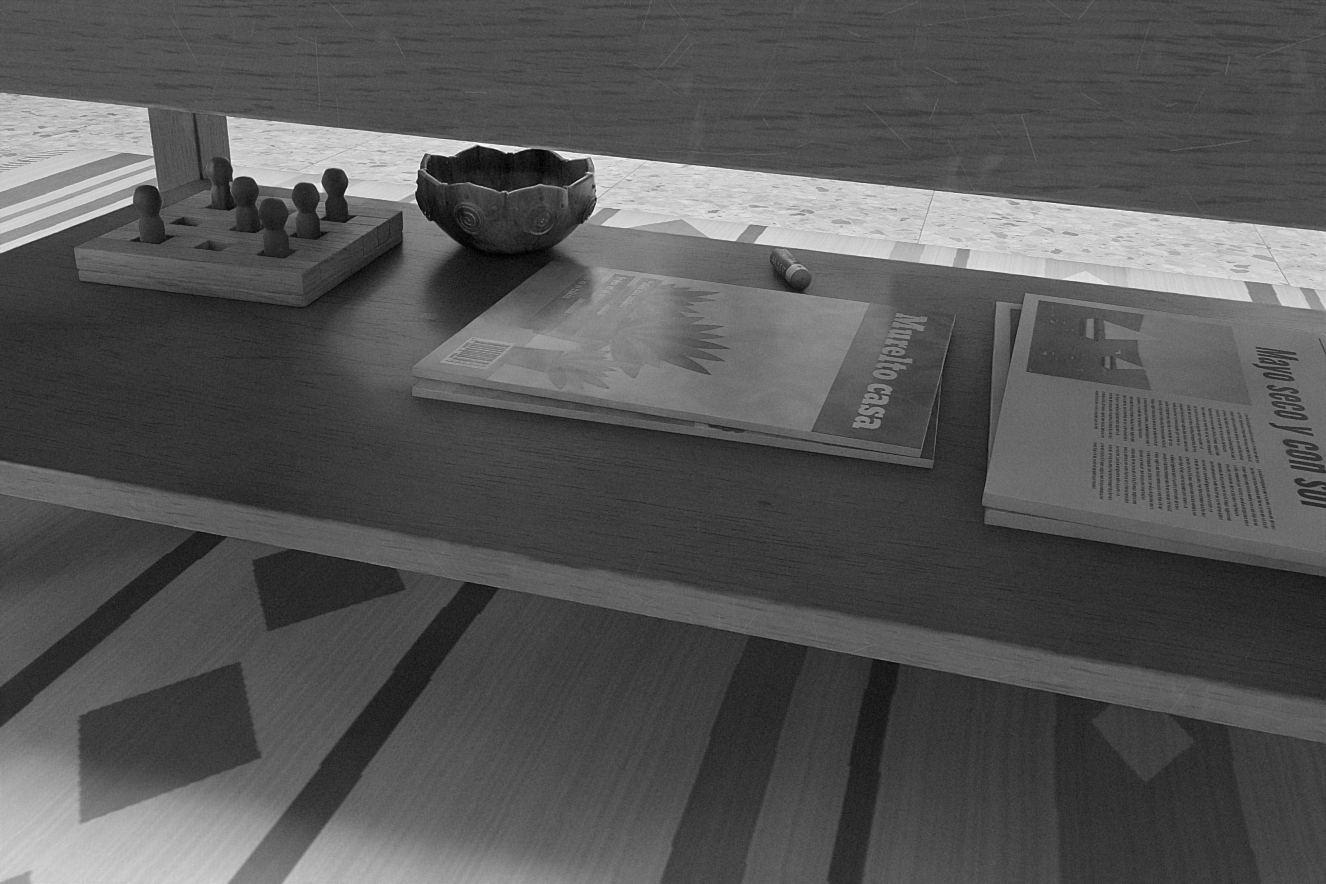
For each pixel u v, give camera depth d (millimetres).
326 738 604
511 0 385
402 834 548
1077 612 478
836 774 596
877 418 610
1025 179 366
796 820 567
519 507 534
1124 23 343
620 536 515
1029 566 508
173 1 415
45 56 436
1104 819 576
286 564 745
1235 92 342
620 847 547
